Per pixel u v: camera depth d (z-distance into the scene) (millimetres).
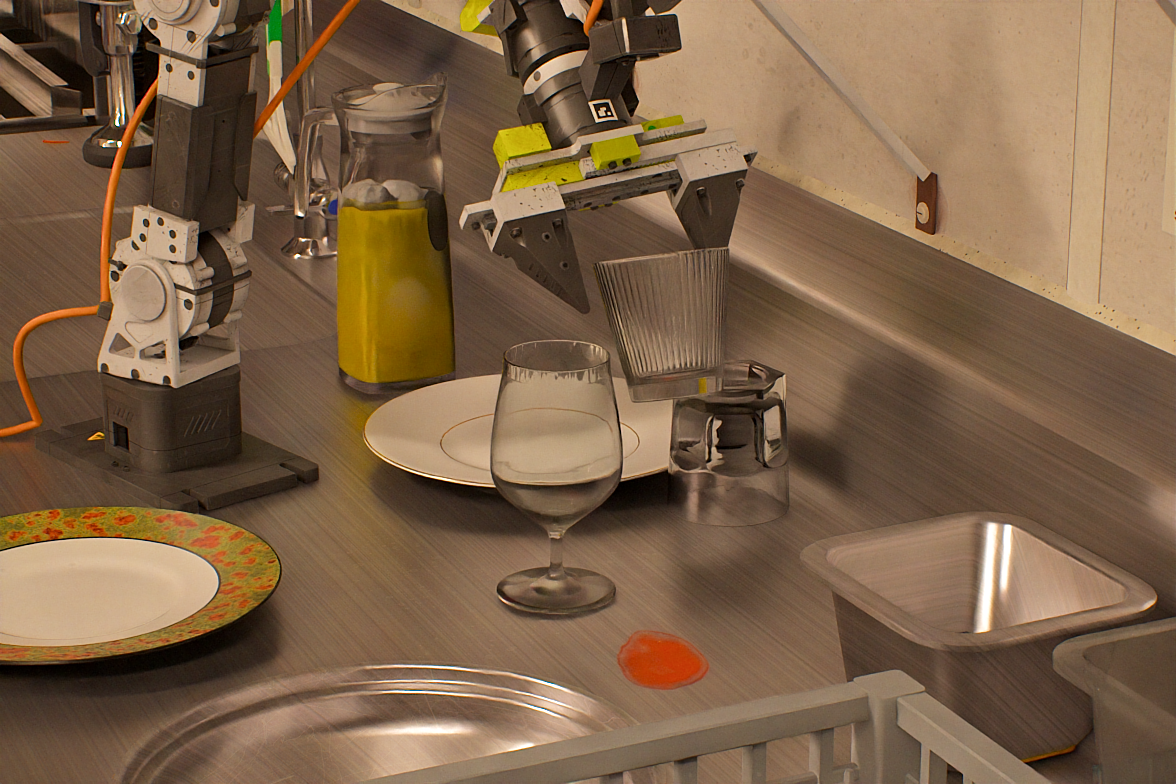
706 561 1832
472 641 1703
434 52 2669
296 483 1978
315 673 1659
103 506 1869
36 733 1575
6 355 2788
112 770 1528
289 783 1635
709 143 1714
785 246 1997
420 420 2071
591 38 1668
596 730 1604
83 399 2178
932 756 1371
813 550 1578
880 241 1921
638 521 1906
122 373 1980
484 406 2111
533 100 1712
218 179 1931
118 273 1965
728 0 2129
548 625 1727
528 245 1660
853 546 1590
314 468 1985
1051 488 1667
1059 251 1743
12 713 1602
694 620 1734
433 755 1658
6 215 2761
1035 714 1507
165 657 1680
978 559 1629
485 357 2283
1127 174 1662
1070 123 1712
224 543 1811
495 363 2267
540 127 1687
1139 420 1607
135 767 1549
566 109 1699
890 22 1902
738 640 1702
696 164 1706
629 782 1555
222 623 1670
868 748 1396
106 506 1869
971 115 1819
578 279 1668
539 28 1720
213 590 1744
